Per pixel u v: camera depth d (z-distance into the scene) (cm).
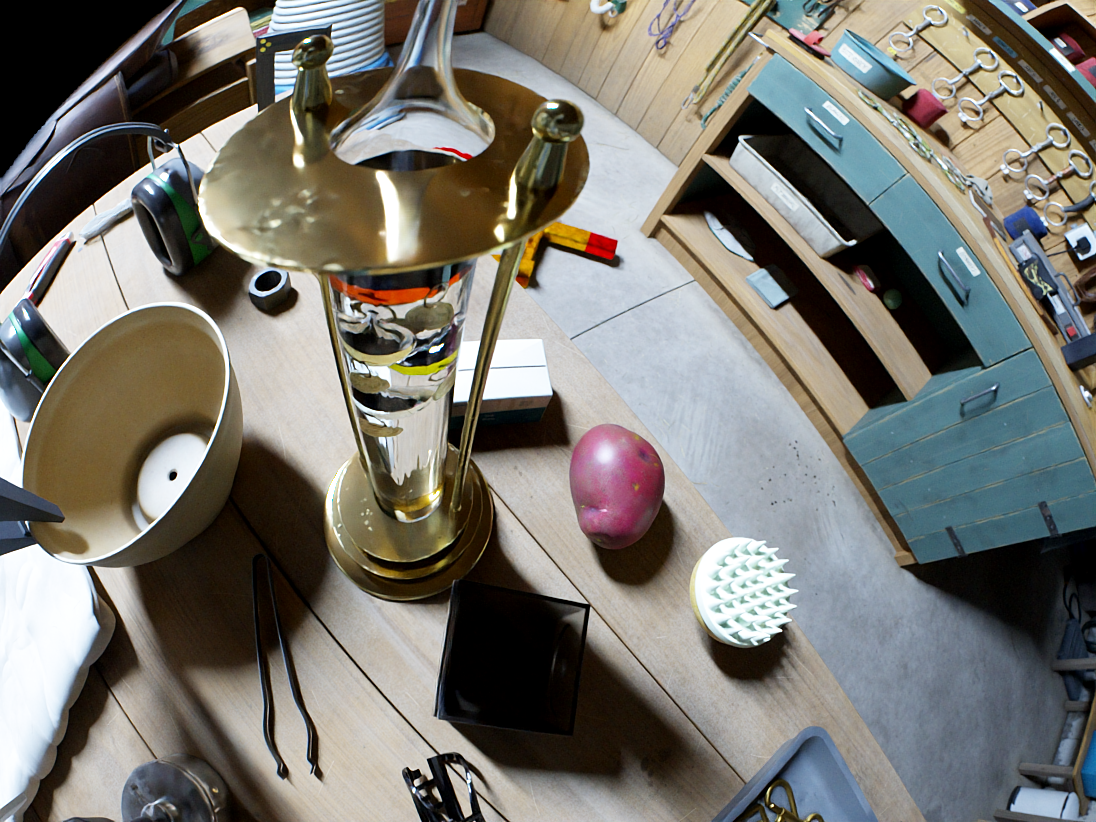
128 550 16.4
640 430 39.8
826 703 45.5
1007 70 47.5
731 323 147.6
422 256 6.5
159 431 23.5
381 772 30.1
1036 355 83.7
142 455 23.2
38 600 17.7
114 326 14.9
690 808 38.9
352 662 30.0
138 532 22.8
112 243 19.1
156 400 21.8
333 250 5.9
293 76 62.0
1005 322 84.2
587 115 134.0
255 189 5.1
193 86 19.0
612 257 126.3
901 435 130.3
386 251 6.3
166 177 14.2
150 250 21.6
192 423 25.0
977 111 66.9
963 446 117.2
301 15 38.5
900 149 68.6
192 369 21.7
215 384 22.9
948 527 139.3
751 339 148.2
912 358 124.5
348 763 29.3
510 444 35.4
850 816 44.3
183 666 24.8
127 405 20.0
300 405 29.0
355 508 26.9
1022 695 207.0
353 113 5.9
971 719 184.0
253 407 27.5
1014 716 202.1
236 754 26.0
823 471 156.9
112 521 20.8
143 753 22.8
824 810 44.1
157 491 23.1
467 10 96.5
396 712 31.0
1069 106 43.8
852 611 156.6
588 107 134.7
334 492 27.7
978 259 78.2
